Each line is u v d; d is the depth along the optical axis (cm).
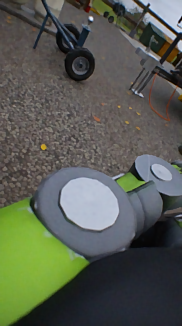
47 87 129.7
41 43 180.0
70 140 103.7
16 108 98.2
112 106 167.3
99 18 587.9
